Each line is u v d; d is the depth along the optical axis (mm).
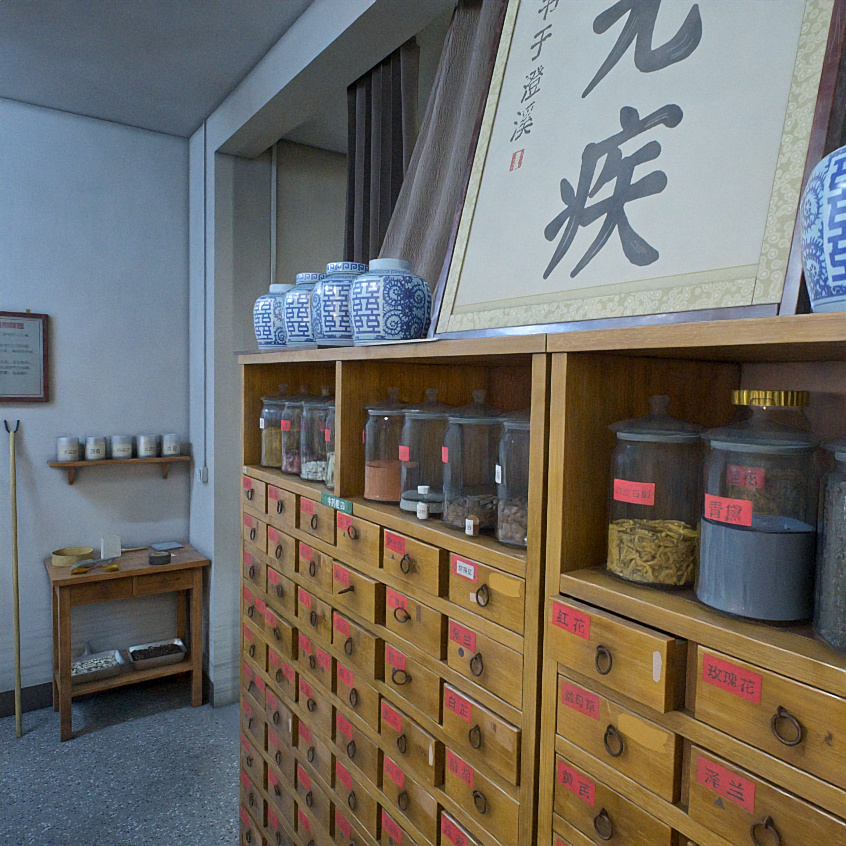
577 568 875
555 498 861
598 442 885
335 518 1403
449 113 2125
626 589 794
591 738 817
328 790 1443
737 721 659
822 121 717
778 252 729
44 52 2874
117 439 3642
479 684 1000
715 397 1035
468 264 1221
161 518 3916
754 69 813
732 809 661
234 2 2465
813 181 619
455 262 1249
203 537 3765
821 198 600
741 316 743
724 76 847
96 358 3669
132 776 3016
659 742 735
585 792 826
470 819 1023
